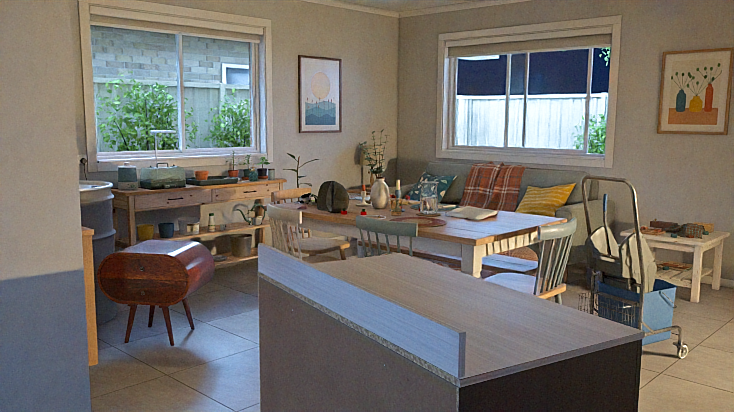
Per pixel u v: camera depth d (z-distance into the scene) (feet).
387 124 23.667
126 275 12.022
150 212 17.217
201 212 18.349
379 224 10.577
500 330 4.438
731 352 12.136
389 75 23.477
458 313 4.815
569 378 4.101
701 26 16.727
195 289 12.384
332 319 4.865
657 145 17.751
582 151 19.570
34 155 5.924
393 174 24.193
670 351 12.146
